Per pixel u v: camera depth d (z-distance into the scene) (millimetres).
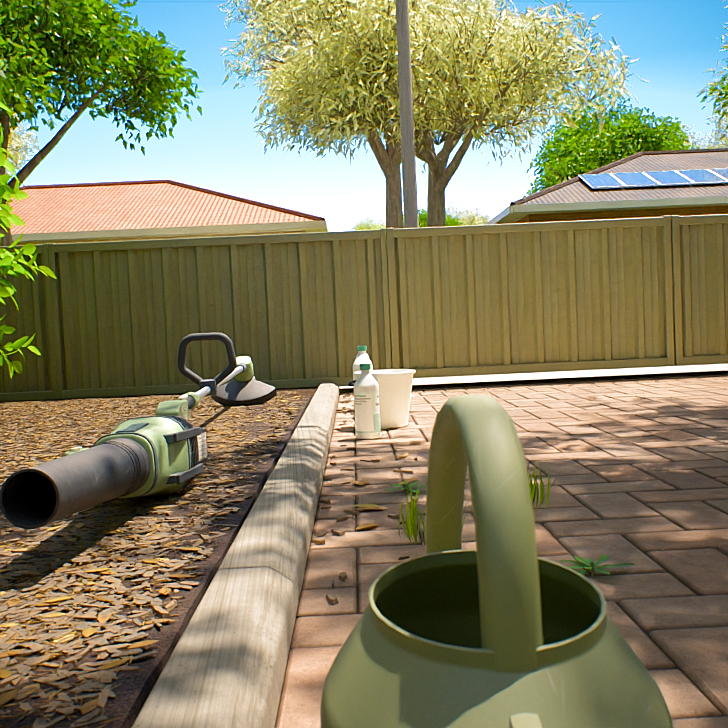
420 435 2926
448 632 599
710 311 4964
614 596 1184
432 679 394
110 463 1369
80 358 4914
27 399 4888
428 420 3355
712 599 1150
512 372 4929
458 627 599
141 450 1531
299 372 4939
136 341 4890
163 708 739
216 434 2699
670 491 1846
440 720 380
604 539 1479
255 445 2412
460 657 390
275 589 1094
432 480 608
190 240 4860
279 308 4920
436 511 628
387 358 4909
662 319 4962
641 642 1013
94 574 1186
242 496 1703
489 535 389
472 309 4916
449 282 4930
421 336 4944
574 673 390
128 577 1180
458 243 4920
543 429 2948
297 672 972
